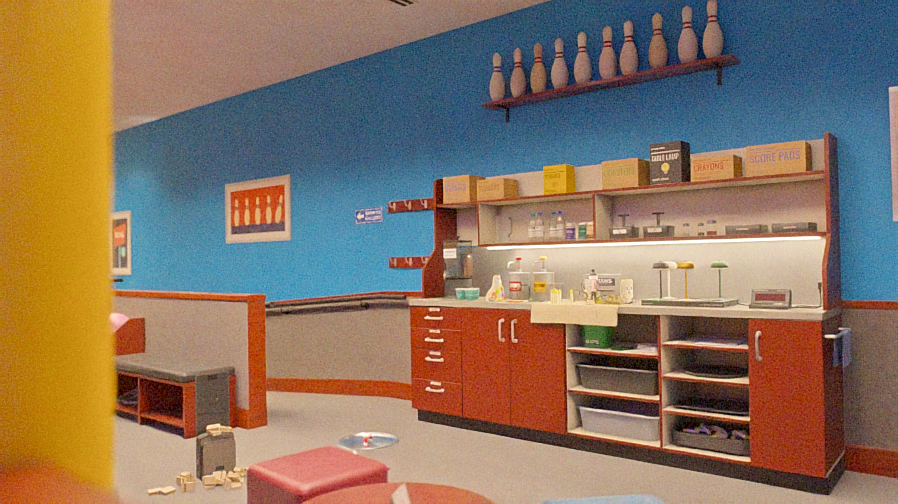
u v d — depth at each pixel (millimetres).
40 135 744
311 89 6472
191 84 6829
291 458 2574
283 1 4715
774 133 3830
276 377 6816
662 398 3699
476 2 4797
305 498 2245
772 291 3469
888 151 3476
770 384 3323
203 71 6380
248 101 7142
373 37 5507
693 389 4085
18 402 719
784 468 3280
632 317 4360
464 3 4812
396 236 5741
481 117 5166
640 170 4147
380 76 5870
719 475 3545
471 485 3471
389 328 5792
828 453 3229
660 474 3592
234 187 7292
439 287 5115
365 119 5990
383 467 2491
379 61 5879
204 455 3595
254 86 6954
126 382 5455
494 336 4398
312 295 6454
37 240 739
